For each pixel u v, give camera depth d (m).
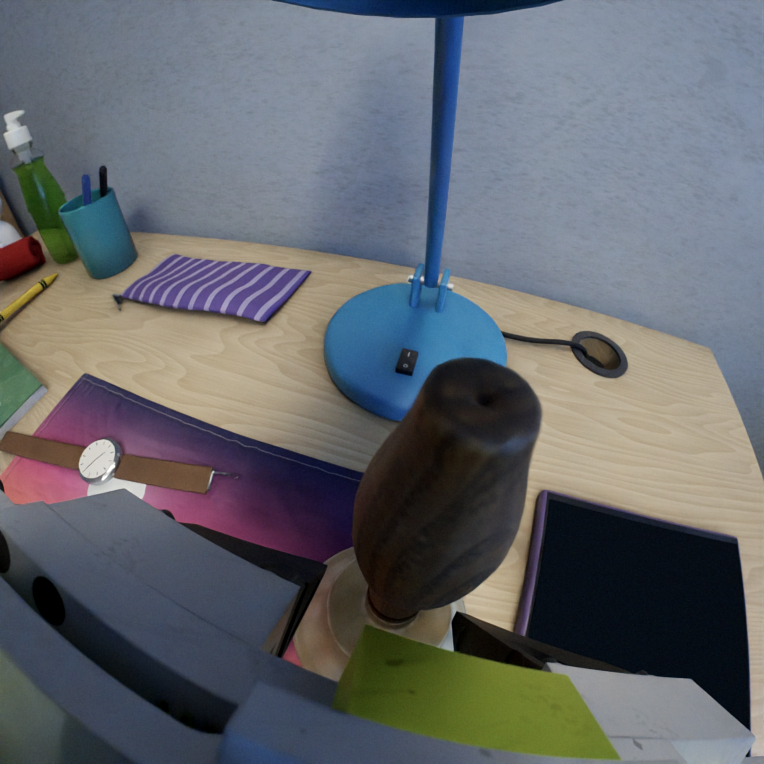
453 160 0.308
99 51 0.266
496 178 0.309
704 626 0.139
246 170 0.368
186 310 0.331
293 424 0.249
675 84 0.190
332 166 0.343
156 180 0.402
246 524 0.196
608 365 0.333
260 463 0.225
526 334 0.328
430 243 0.250
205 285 0.333
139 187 0.416
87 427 0.229
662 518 0.203
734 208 0.237
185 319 0.321
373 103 0.284
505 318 0.342
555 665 0.050
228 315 0.327
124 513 0.051
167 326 0.314
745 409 0.394
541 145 0.272
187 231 0.459
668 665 0.128
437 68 0.131
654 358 0.317
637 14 0.164
